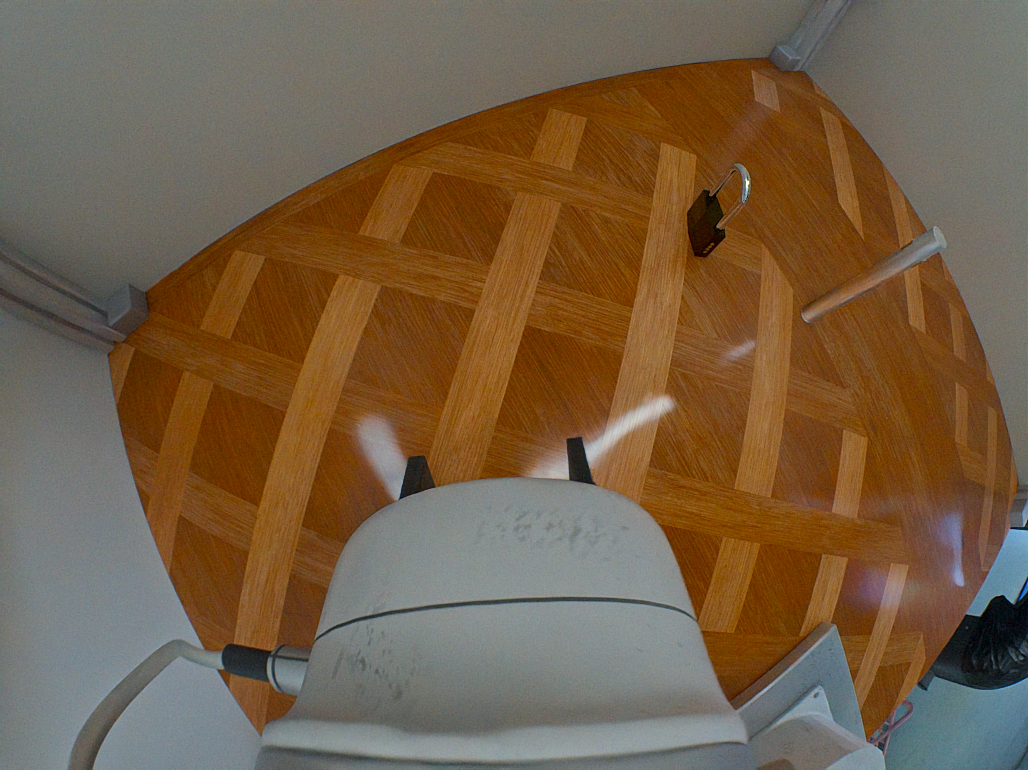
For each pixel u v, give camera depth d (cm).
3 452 11.4
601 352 27.8
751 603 24.8
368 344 27.0
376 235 28.6
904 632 24.3
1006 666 40.7
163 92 14.5
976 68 15.8
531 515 7.0
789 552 25.6
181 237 25.0
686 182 31.3
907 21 20.0
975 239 27.5
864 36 26.6
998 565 110.3
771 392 28.0
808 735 17.8
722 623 24.4
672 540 25.5
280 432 25.4
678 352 28.1
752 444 27.1
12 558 9.5
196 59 14.2
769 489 26.5
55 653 9.3
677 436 26.9
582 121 32.0
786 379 28.3
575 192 30.3
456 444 26.0
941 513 26.9
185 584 22.5
